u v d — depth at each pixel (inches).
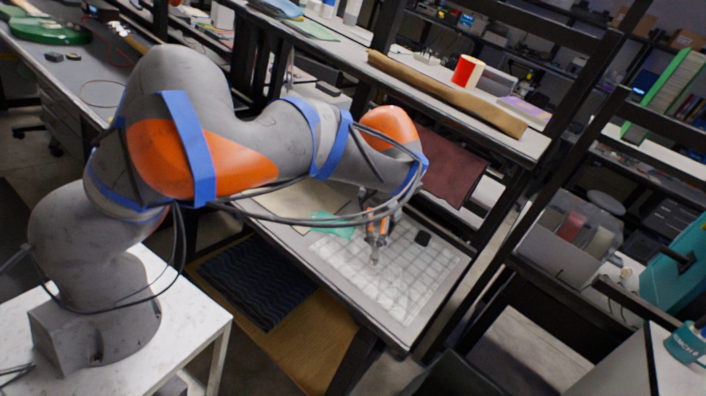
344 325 67.29
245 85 76.82
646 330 44.13
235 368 59.78
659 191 127.63
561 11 138.83
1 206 70.87
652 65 143.09
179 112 16.63
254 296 65.14
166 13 82.23
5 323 33.50
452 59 169.77
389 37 55.13
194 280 71.05
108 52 72.29
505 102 53.09
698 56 38.98
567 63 158.78
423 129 40.94
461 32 160.20
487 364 76.72
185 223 61.35
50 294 28.51
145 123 16.45
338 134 22.83
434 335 78.64
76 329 30.57
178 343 36.92
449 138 189.55
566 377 80.64
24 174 79.51
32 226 25.53
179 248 64.85
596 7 147.65
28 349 32.38
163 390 45.28
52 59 61.82
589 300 51.98
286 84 80.10
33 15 70.61
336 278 41.77
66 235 25.32
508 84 56.30
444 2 180.37
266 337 60.46
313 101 23.04
